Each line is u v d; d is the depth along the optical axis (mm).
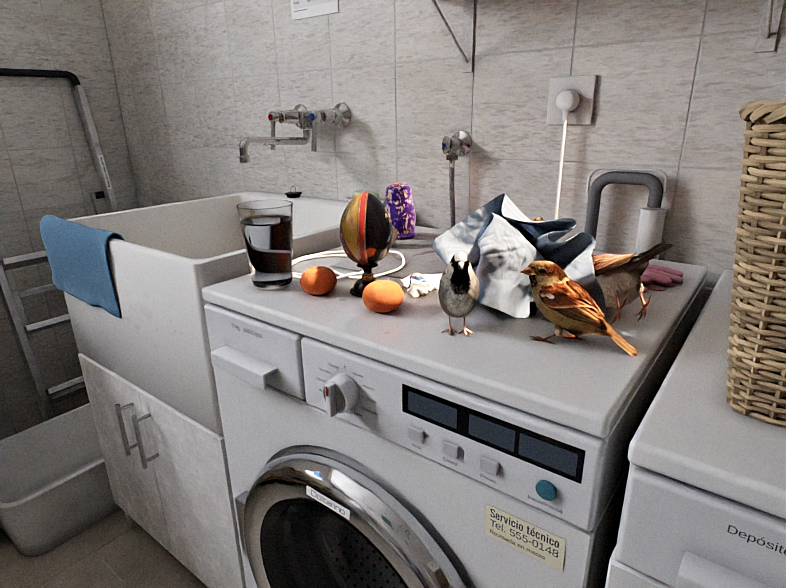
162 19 1630
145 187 1991
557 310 550
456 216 1162
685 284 752
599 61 896
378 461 634
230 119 1560
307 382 673
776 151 353
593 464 447
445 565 587
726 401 453
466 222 772
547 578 520
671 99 846
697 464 376
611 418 438
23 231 1770
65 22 1748
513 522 526
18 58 1665
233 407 822
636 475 405
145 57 1747
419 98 1137
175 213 1356
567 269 622
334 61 1254
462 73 1059
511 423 489
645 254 577
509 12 967
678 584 380
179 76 1659
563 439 459
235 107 1530
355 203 685
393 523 600
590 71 909
